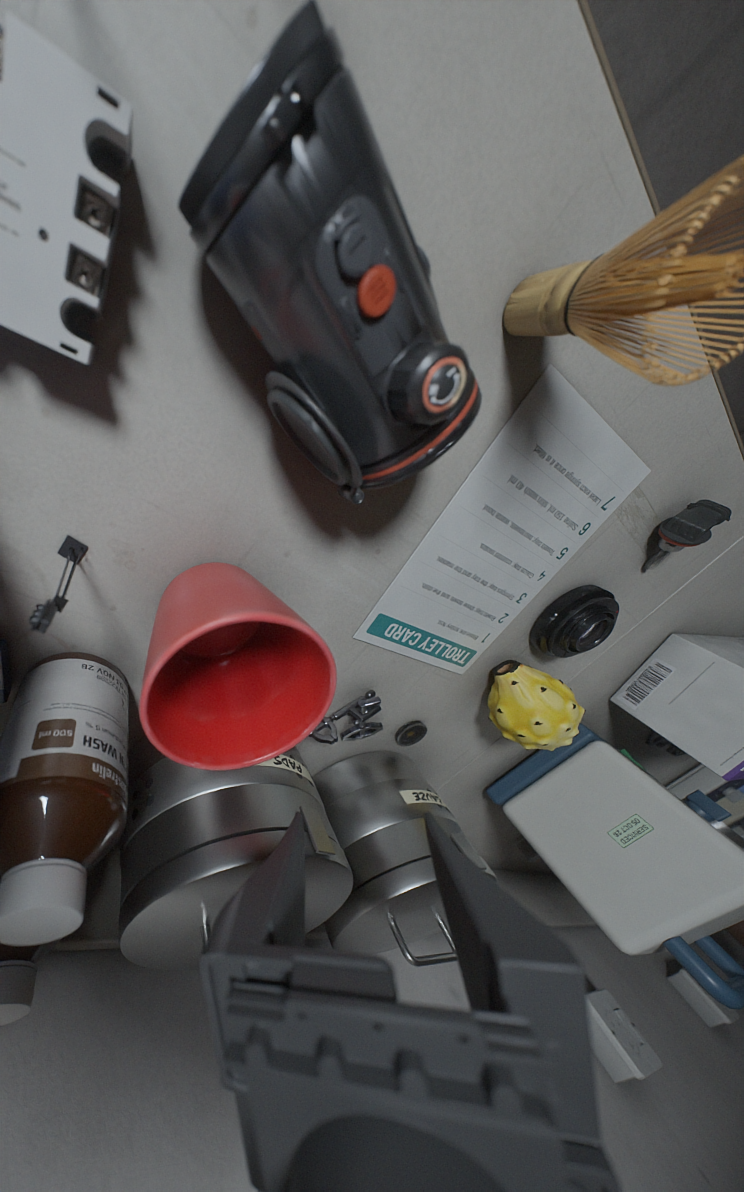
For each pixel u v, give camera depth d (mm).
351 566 282
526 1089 91
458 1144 92
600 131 177
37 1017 281
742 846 424
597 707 488
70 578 201
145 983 331
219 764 226
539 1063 90
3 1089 247
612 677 455
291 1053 106
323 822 279
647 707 444
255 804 257
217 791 263
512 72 160
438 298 200
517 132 171
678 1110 559
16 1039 267
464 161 172
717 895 354
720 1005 803
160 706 217
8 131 120
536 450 261
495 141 171
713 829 373
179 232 165
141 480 217
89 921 326
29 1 127
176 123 148
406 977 481
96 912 334
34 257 137
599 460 277
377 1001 102
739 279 1099
